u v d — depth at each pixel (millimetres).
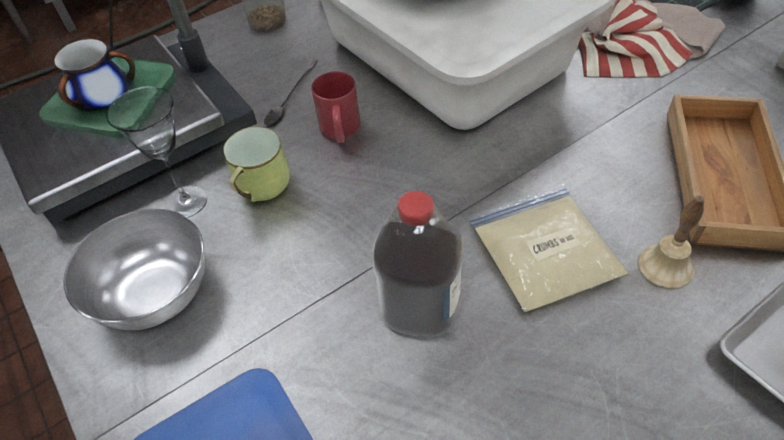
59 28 3112
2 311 2070
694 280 939
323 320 933
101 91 1085
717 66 1246
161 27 3047
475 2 1121
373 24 1092
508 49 1022
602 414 820
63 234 1069
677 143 1083
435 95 1126
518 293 925
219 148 1180
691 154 1030
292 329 927
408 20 1098
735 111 1123
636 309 914
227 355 906
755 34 1303
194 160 1164
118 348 924
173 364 902
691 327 891
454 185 1087
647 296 927
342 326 925
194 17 3104
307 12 1451
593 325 902
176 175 1142
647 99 1197
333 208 1070
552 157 1116
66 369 907
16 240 1066
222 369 892
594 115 1177
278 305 954
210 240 1042
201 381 883
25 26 2968
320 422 835
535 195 1062
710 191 1032
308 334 920
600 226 1013
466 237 1015
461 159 1126
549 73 1195
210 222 1067
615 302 924
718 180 1045
